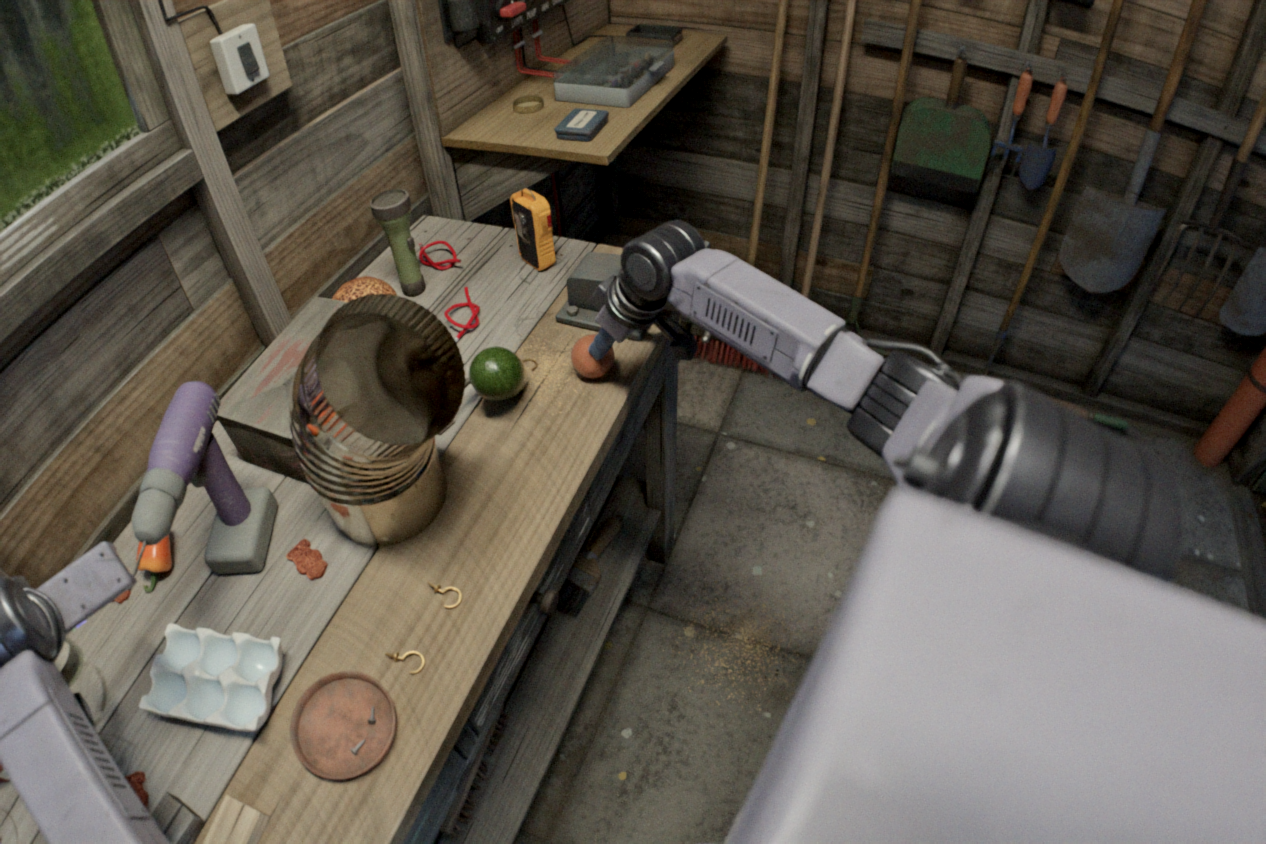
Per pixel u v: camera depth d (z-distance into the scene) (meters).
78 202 0.621
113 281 0.718
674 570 1.701
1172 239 1.558
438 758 0.607
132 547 0.748
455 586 0.726
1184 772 0.110
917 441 0.379
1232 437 1.749
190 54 0.682
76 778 0.294
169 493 0.579
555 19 1.482
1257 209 1.416
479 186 1.337
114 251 0.712
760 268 2.246
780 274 2.174
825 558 1.714
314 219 1.049
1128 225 1.510
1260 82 1.206
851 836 0.110
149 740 0.581
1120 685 0.125
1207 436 1.838
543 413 0.901
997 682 0.129
